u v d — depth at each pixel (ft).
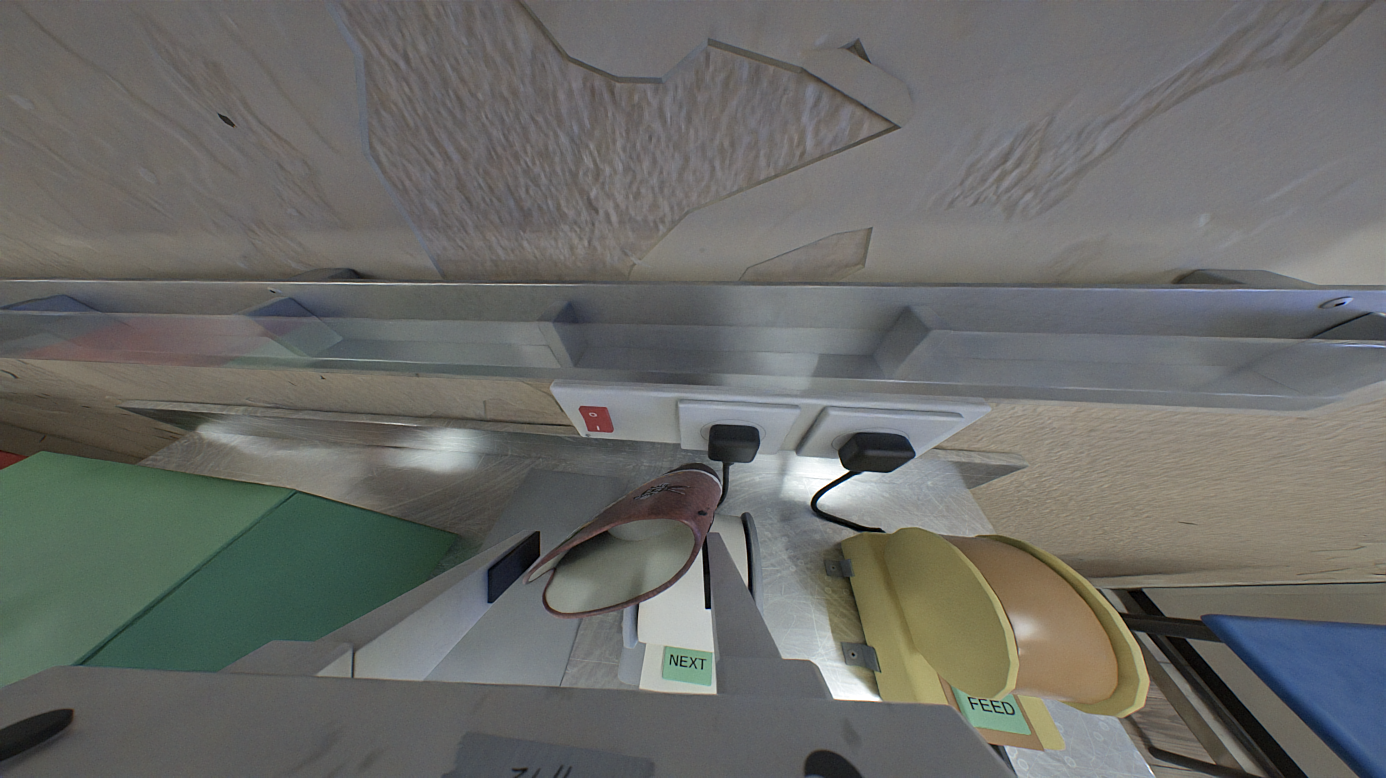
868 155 0.374
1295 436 0.746
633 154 0.402
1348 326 0.378
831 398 0.675
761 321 0.473
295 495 0.611
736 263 0.510
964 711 0.559
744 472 1.175
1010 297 0.397
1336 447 0.765
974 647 0.507
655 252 0.509
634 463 1.215
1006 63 0.303
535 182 0.442
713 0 0.289
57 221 0.579
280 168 0.457
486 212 0.486
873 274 0.502
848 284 0.412
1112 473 0.997
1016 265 0.466
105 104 0.411
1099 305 0.394
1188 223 0.399
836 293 0.419
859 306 0.432
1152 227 0.407
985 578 0.523
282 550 0.603
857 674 0.741
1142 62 0.294
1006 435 0.872
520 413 1.069
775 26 0.298
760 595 0.507
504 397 0.975
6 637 0.437
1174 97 0.310
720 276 0.534
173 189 0.502
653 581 0.357
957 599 0.548
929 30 0.291
